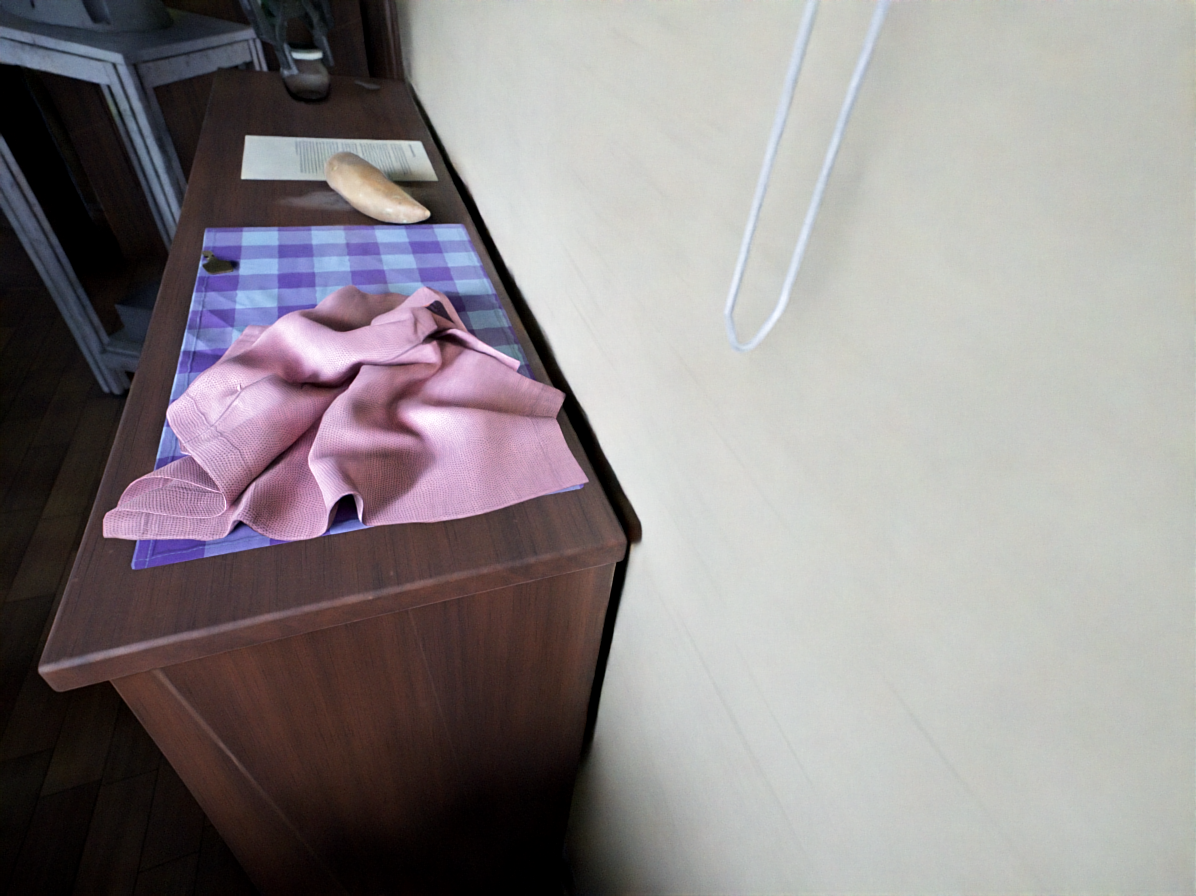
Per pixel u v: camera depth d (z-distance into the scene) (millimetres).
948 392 192
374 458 452
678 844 472
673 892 498
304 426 455
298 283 635
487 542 411
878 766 249
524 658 500
